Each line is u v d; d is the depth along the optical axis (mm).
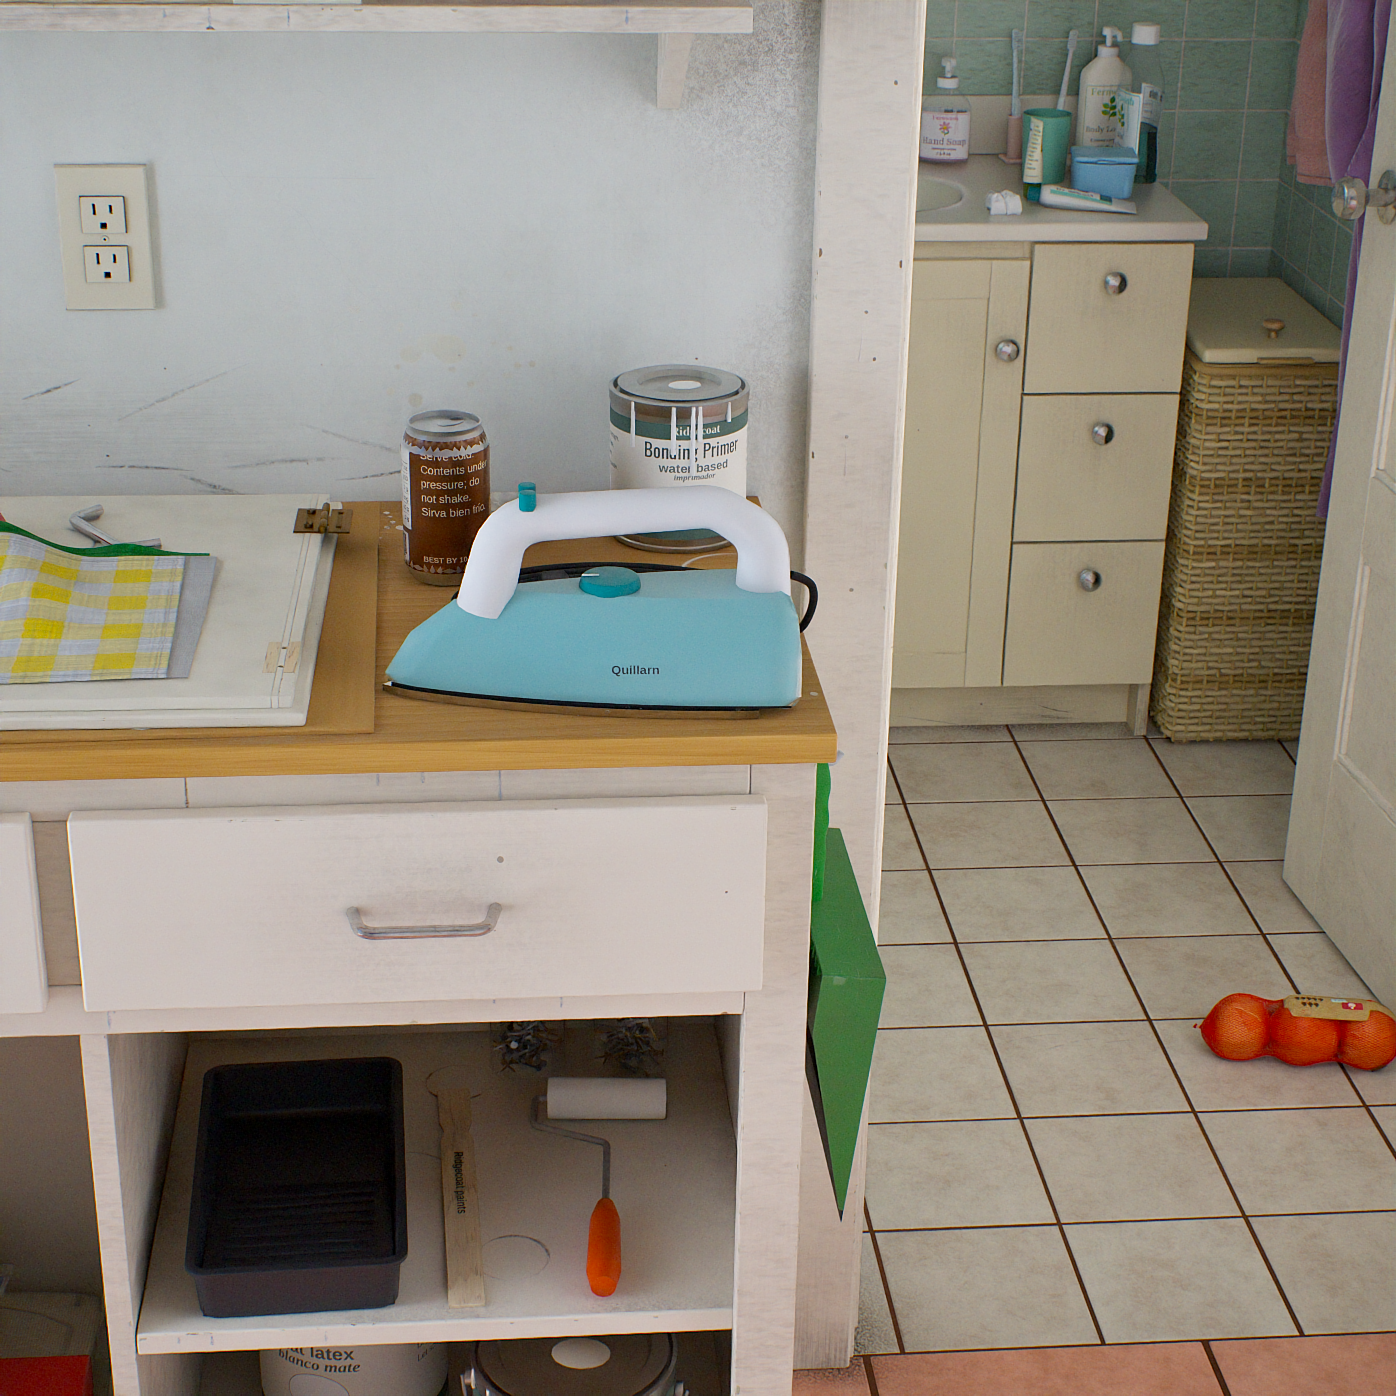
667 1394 2025
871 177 1985
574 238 2001
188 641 1727
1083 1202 2721
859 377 2051
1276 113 3905
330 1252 1907
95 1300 2302
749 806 1683
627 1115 2124
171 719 1641
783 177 1996
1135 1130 2851
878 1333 2511
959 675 3750
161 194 1958
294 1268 1860
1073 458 3626
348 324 2013
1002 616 3717
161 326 2000
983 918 3300
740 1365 1897
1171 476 3651
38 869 1678
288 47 1921
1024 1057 2989
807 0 1942
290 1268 1860
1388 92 2946
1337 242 3687
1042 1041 3022
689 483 1946
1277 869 3441
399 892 1685
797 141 1985
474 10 1791
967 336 3546
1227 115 3899
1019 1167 2780
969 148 3866
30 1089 2249
